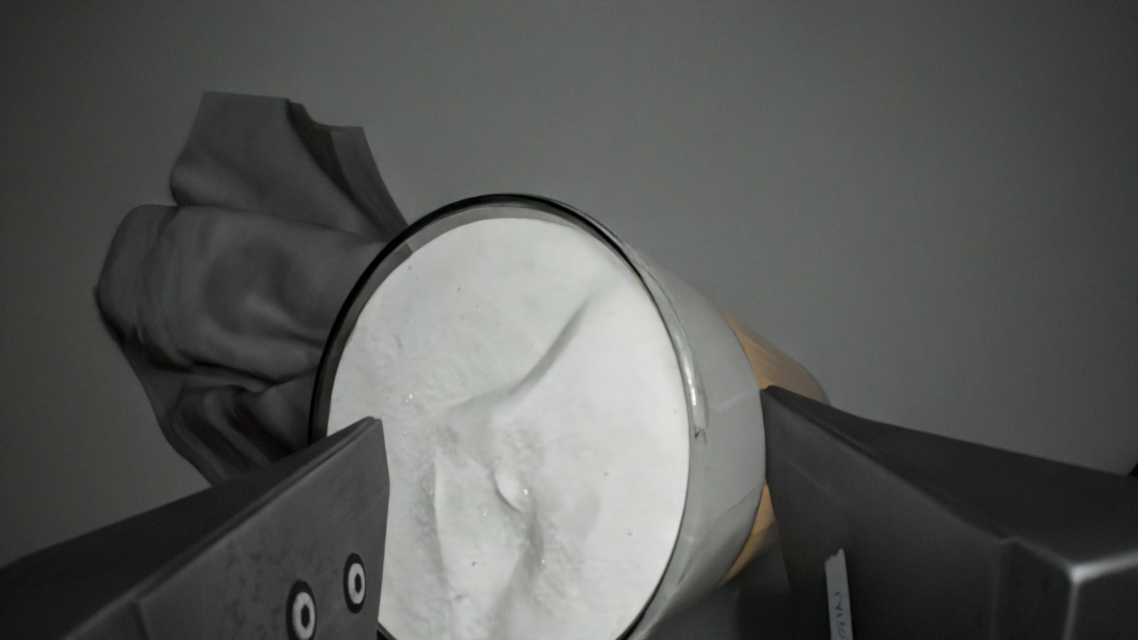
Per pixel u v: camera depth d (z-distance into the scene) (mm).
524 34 319
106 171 320
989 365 314
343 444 103
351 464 103
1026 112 316
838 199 316
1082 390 313
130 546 63
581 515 100
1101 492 55
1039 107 316
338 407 133
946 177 316
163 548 63
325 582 90
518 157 318
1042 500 56
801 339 315
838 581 86
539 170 318
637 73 318
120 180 320
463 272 121
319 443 103
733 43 318
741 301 316
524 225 118
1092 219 314
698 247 316
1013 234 315
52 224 320
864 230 316
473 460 114
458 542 113
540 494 106
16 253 320
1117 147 315
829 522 89
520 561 111
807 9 318
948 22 317
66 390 318
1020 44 317
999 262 315
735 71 318
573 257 112
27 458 318
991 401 313
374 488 113
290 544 81
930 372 314
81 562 58
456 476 115
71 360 318
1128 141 315
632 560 95
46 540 317
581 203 317
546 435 105
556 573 102
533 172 318
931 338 314
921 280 315
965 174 316
